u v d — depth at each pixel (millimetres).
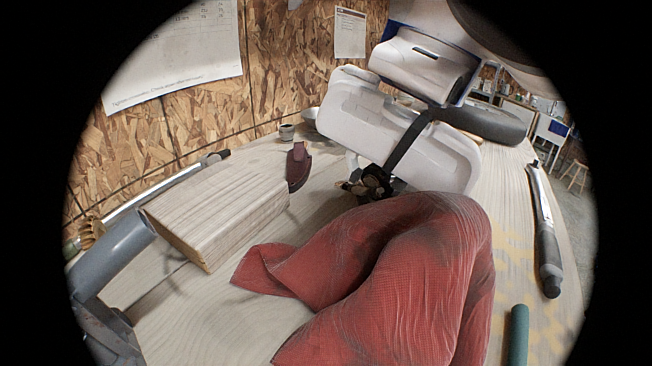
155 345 159
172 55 275
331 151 451
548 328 173
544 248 236
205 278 218
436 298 136
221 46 337
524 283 219
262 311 196
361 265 185
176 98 327
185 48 286
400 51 133
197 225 218
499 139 579
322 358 156
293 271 200
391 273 138
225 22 312
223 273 225
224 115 429
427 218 163
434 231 145
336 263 199
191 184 278
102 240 99
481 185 384
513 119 563
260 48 409
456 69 136
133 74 239
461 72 136
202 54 318
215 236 209
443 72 127
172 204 245
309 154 438
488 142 603
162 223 221
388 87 985
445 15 124
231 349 168
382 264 143
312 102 632
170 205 243
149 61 249
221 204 245
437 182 234
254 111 487
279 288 211
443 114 648
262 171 384
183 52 287
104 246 98
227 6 293
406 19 151
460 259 136
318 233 220
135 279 208
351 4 533
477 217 163
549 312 187
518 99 2554
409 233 158
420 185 246
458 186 222
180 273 220
